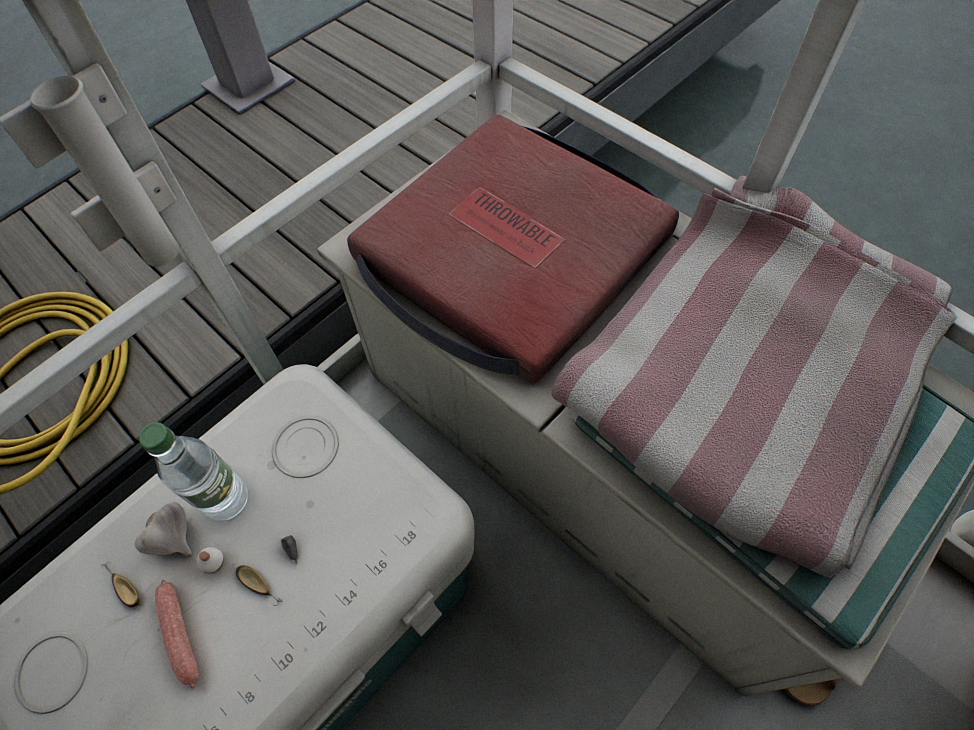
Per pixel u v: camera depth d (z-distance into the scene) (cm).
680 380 76.9
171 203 77.5
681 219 100.8
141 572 78.7
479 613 112.3
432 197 96.0
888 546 70.4
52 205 166.7
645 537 88.0
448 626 111.3
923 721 100.9
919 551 70.6
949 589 111.6
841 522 67.4
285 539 78.8
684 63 218.2
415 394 123.1
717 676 105.9
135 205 68.8
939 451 75.9
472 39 198.4
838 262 85.3
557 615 111.8
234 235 92.1
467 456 126.2
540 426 83.4
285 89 188.2
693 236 91.9
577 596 113.3
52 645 74.3
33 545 121.2
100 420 133.4
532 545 118.2
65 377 82.6
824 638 69.2
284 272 152.4
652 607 106.7
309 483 84.4
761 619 78.6
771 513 67.7
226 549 80.1
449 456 127.6
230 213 162.8
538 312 85.1
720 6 211.1
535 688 105.9
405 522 81.4
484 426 106.0
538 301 85.9
